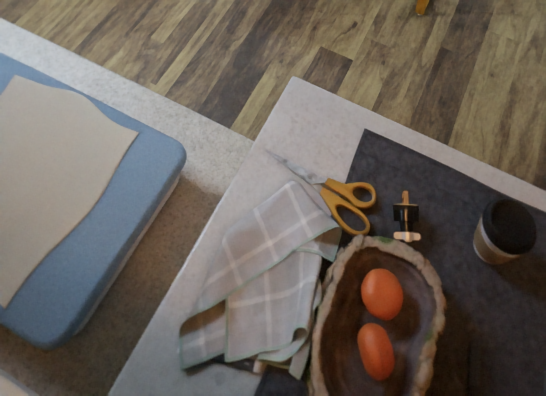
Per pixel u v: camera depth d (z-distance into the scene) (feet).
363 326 2.038
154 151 2.697
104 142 2.723
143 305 2.584
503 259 2.200
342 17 7.234
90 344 2.499
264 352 2.134
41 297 2.315
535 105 6.432
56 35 7.045
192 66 6.757
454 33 7.072
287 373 2.131
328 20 7.203
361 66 6.758
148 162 2.662
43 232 2.466
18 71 2.983
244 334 2.203
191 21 7.189
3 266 2.387
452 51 6.898
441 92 6.533
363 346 1.961
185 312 2.267
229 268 2.318
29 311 2.287
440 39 7.013
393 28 7.122
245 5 7.359
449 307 2.266
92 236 2.455
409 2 7.393
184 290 2.315
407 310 2.161
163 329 2.233
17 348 2.501
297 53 6.877
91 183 2.597
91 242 2.440
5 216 2.511
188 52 6.886
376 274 2.117
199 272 2.356
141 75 6.678
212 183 2.929
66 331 2.246
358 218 2.476
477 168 2.638
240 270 2.327
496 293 2.300
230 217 2.493
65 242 2.442
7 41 3.500
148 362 2.170
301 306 2.114
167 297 2.301
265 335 2.177
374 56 6.850
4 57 3.038
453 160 2.662
